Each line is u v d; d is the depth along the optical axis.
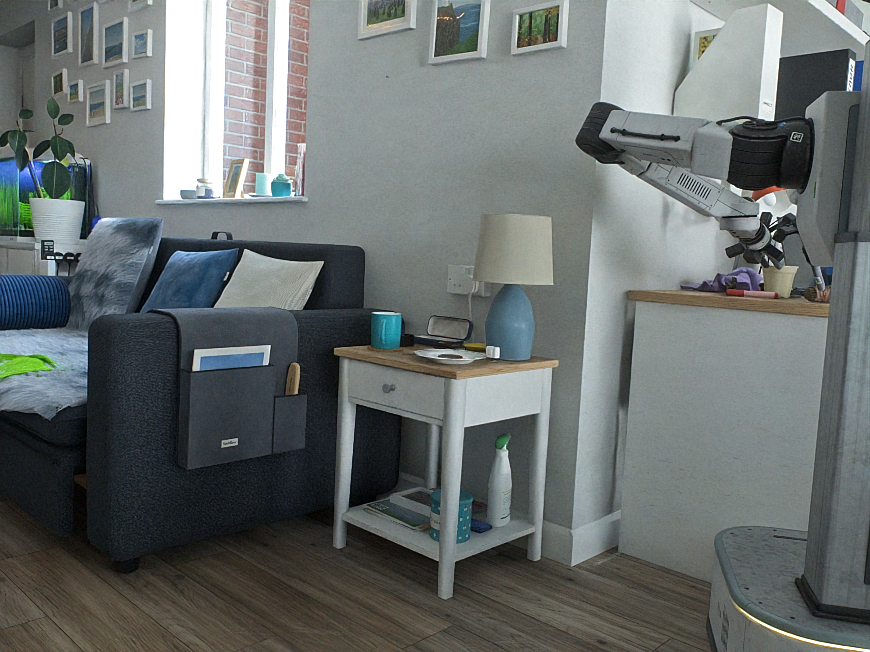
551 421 2.084
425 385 1.826
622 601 1.844
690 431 1.998
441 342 2.155
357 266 2.451
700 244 2.433
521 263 1.880
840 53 2.416
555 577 1.964
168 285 2.755
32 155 3.844
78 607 1.683
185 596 1.760
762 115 2.049
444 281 2.344
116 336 1.735
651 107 2.130
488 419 1.859
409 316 2.456
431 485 2.319
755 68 2.034
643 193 2.145
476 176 2.240
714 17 2.349
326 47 2.702
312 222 2.793
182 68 3.579
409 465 2.480
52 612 1.655
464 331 2.210
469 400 1.800
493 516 2.024
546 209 2.072
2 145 3.639
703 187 1.754
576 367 2.022
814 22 2.358
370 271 2.580
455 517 1.799
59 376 2.161
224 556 1.995
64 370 2.179
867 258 1.179
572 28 1.995
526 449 2.147
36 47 4.630
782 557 1.476
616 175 2.035
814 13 2.276
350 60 2.615
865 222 1.192
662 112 2.177
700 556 1.990
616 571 2.021
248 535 2.146
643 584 1.947
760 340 1.864
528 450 2.142
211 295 2.644
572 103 2.003
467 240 2.273
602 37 1.934
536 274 1.892
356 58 2.593
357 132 2.602
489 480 2.036
